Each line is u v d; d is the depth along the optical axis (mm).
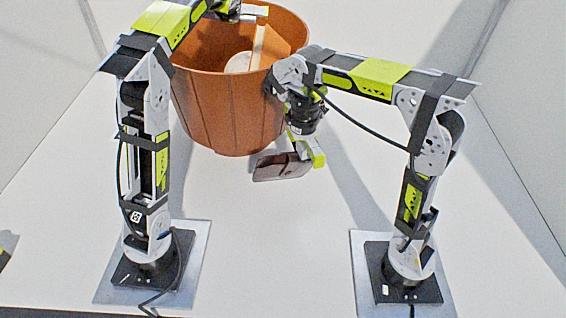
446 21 1137
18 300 679
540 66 912
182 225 800
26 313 665
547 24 896
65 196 859
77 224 804
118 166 589
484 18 1124
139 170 631
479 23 1137
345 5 1114
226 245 781
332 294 712
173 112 1107
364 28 1169
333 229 822
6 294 686
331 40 1207
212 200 868
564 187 811
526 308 707
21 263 732
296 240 797
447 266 766
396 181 937
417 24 1149
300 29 883
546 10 902
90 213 827
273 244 788
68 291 695
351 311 689
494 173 973
